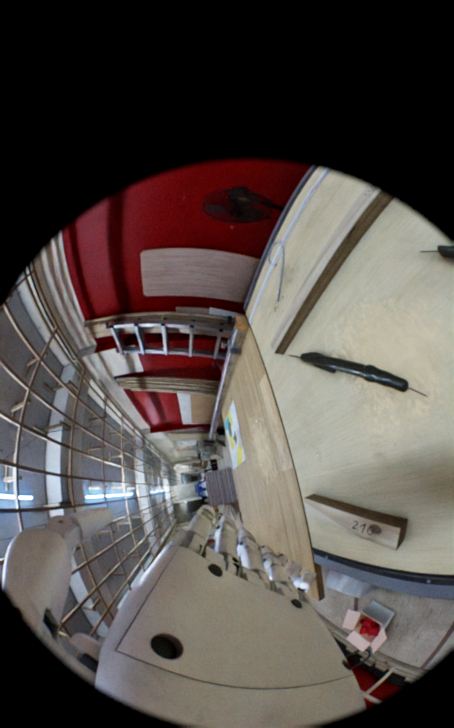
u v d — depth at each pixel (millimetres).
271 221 601
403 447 156
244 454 785
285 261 262
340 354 227
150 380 2539
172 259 843
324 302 219
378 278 110
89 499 1926
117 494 3081
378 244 69
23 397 579
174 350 1811
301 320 279
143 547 3728
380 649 370
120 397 2902
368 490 213
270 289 361
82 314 913
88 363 1535
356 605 807
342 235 91
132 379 2428
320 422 304
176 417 4726
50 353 899
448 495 94
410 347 118
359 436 224
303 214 123
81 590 787
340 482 270
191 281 1161
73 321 902
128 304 1180
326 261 147
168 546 52
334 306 203
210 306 1644
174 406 4050
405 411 147
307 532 375
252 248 935
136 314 1277
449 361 76
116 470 3260
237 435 859
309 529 367
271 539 601
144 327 1446
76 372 1398
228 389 935
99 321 1135
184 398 3751
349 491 251
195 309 1592
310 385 313
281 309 342
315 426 319
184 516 9291
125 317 1262
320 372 280
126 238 395
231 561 68
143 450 4733
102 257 440
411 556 128
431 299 61
